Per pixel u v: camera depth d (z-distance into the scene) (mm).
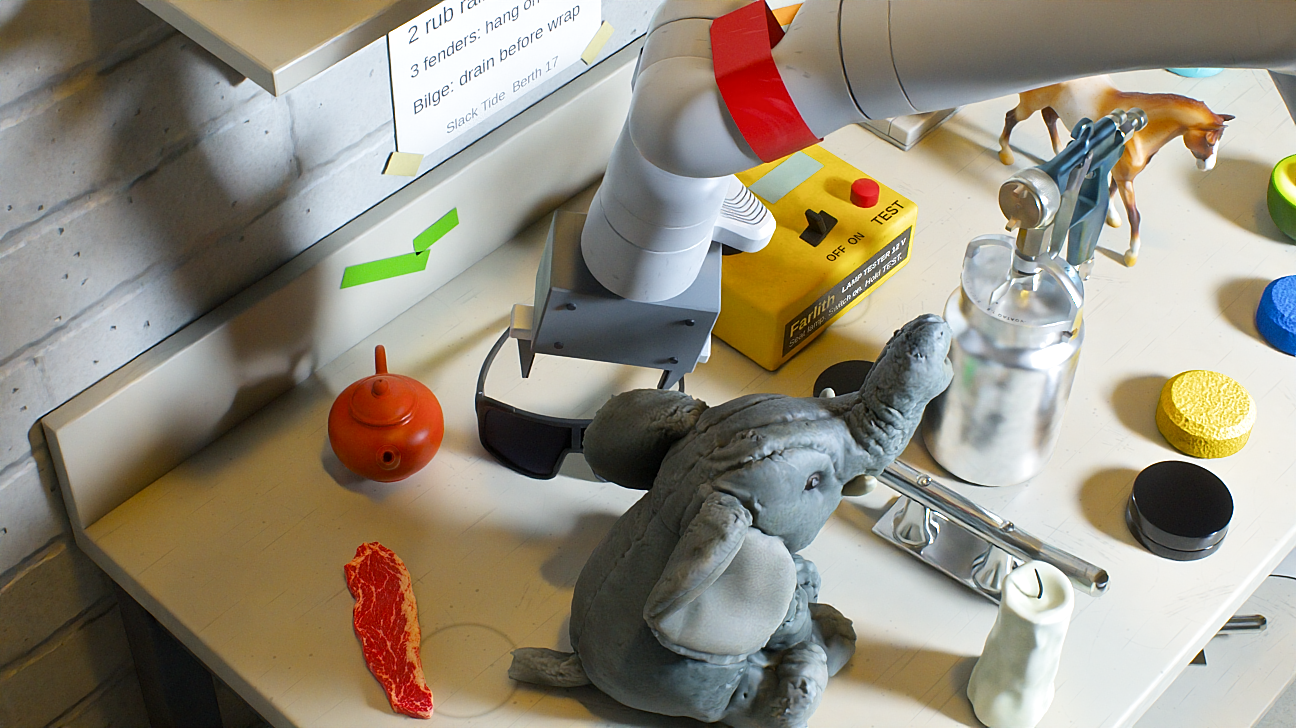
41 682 1453
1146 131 1513
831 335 1521
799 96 1016
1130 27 928
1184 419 1432
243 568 1352
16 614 1393
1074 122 1551
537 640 1318
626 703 1253
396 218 1456
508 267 1562
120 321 1321
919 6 984
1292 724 2364
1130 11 926
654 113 1036
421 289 1525
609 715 1279
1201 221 1622
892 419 1165
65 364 1302
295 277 1405
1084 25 939
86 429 1319
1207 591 1362
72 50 1171
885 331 1525
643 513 1214
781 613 1195
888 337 1521
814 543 1381
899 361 1150
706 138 1035
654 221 1132
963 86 987
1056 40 948
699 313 1227
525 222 1586
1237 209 1634
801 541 1186
